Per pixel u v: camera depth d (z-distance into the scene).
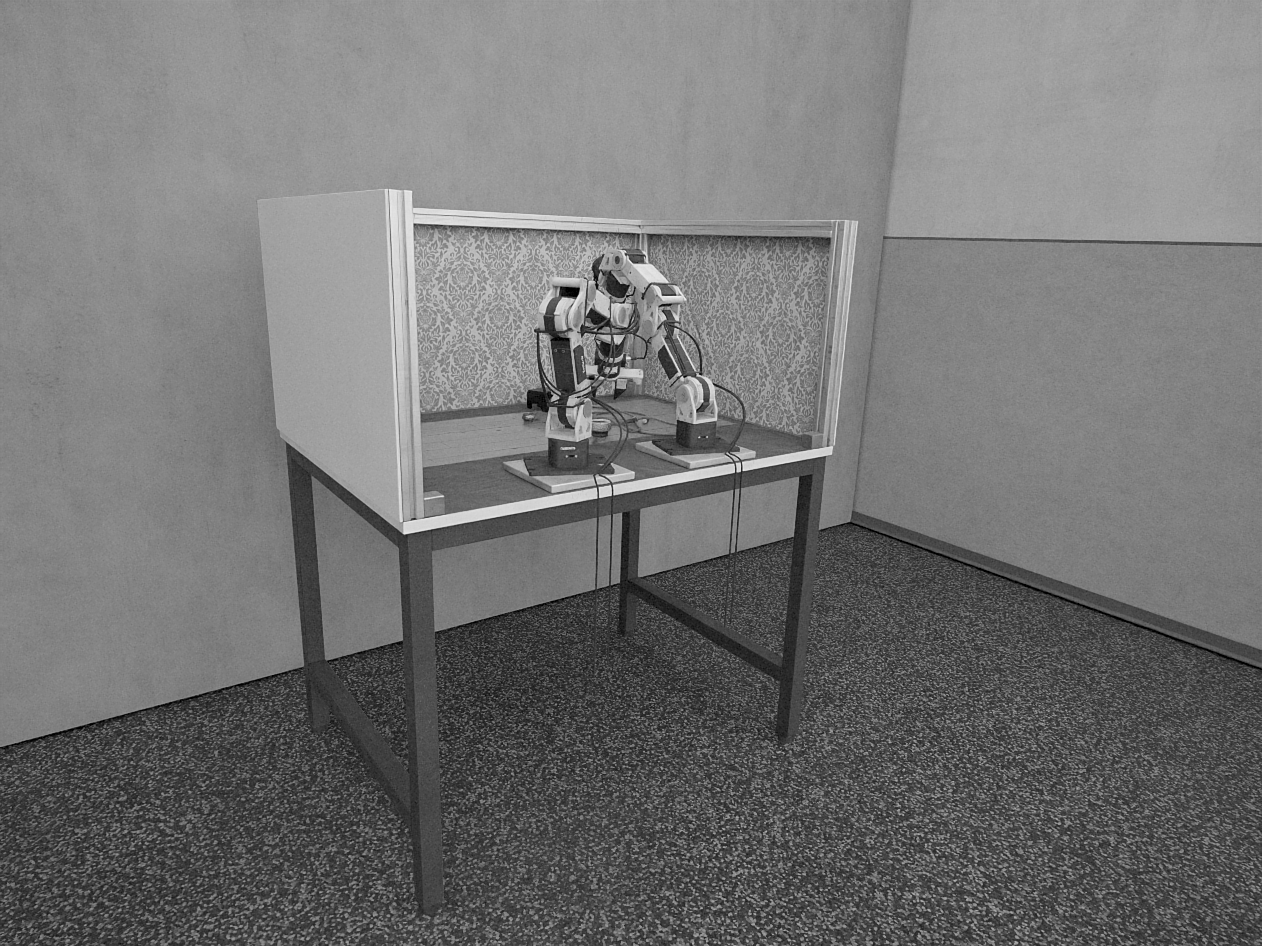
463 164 2.524
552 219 2.352
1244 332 2.723
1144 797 2.128
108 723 2.290
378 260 1.336
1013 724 2.439
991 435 3.496
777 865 1.850
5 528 2.044
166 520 2.260
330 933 1.629
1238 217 2.694
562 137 2.702
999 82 3.267
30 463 2.043
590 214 2.835
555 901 1.728
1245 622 2.832
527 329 2.433
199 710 2.367
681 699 2.511
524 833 1.922
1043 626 3.093
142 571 2.254
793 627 2.215
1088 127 3.024
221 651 2.434
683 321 2.498
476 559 2.890
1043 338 3.262
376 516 1.572
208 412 2.259
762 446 2.058
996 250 3.369
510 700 2.473
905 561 3.695
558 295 1.660
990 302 3.420
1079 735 2.394
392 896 1.726
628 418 2.325
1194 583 2.944
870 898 1.765
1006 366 3.401
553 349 1.660
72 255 1.994
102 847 1.834
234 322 2.244
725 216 3.200
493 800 2.031
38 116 1.895
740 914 1.711
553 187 2.726
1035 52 3.140
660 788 2.098
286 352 1.892
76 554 2.150
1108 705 2.561
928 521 3.805
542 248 2.399
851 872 1.837
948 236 3.533
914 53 3.546
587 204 2.818
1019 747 2.326
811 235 2.006
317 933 1.628
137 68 1.984
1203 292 2.801
